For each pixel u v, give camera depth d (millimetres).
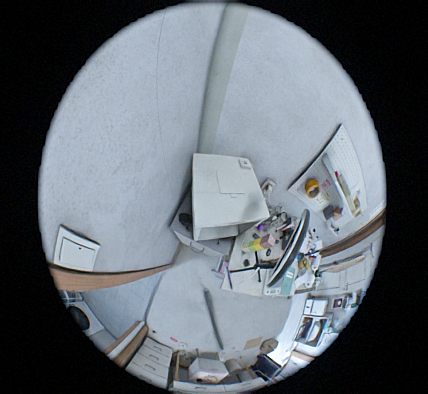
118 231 185
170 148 323
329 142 204
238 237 607
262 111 318
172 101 206
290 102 224
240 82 255
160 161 298
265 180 591
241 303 919
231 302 919
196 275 1035
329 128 170
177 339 515
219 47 142
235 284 467
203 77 249
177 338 525
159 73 106
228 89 296
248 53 137
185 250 1153
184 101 254
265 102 281
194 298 888
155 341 390
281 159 441
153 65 78
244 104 327
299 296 931
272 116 313
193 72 189
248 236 621
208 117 433
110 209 148
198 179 373
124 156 151
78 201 59
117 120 95
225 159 458
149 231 368
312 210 550
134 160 186
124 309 509
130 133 140
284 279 488
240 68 204
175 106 231
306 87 129
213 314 773
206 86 308
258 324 734
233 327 720
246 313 842
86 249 71
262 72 185
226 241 582
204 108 400
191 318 739
